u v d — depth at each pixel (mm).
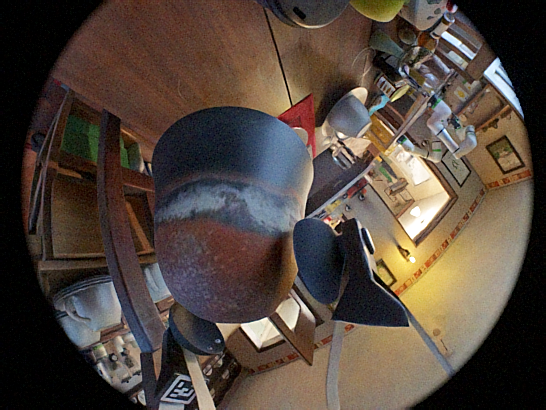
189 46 143
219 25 141
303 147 111
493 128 1190
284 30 188
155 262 381
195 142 81
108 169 212
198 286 57
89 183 360
